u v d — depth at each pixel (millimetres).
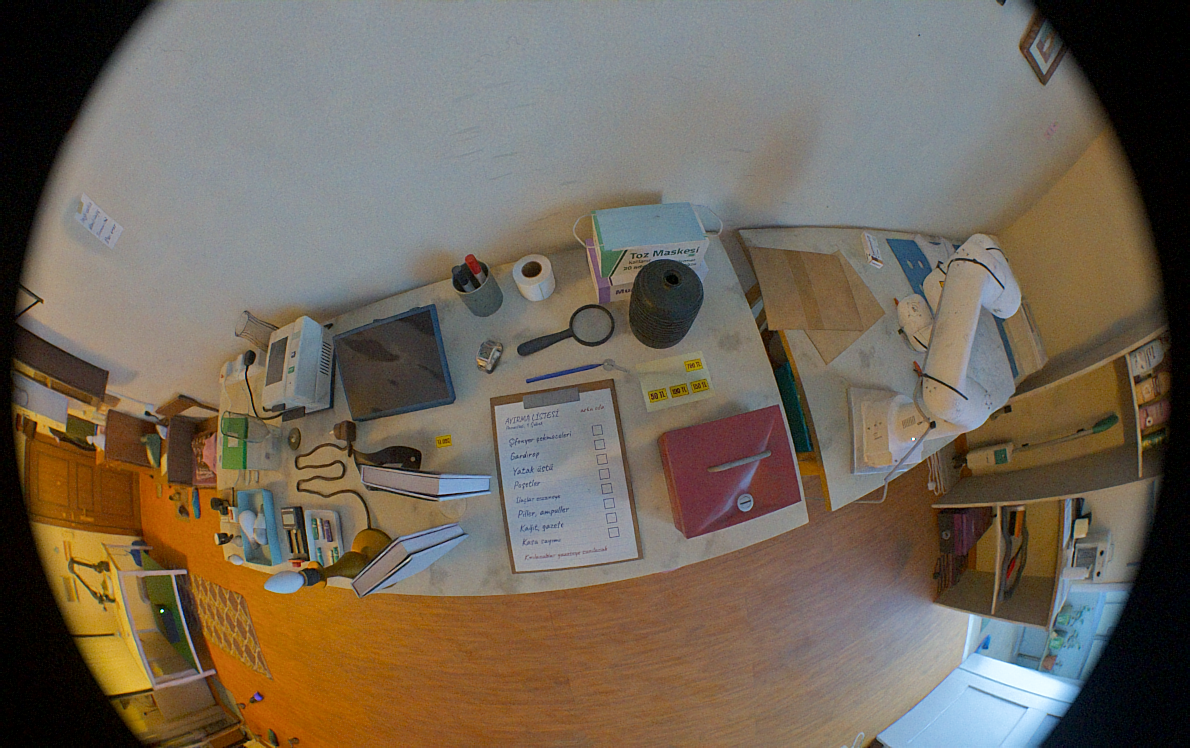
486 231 591
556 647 1062
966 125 250
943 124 285
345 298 645
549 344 609
